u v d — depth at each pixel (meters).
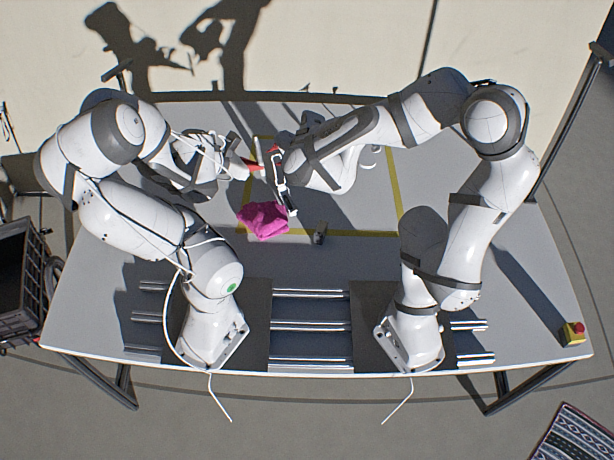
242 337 1.021
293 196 1.431
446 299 0.738
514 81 1.829
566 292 1.205
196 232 0.761
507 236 1.359
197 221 0.791
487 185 0.655
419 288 0.880
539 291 1.206
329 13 1.619
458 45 1.706
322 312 1.134
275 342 1.065
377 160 1.587
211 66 1.828
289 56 1.794
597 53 0.970
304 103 1.836
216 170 1.031
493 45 1.685
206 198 0.909
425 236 0.799
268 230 1.279
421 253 0.793
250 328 1.050
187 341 0.942
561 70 1.738
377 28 1.669
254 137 1.100
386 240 1.320
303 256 1.261
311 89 1.938
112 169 0.540
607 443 1.533
